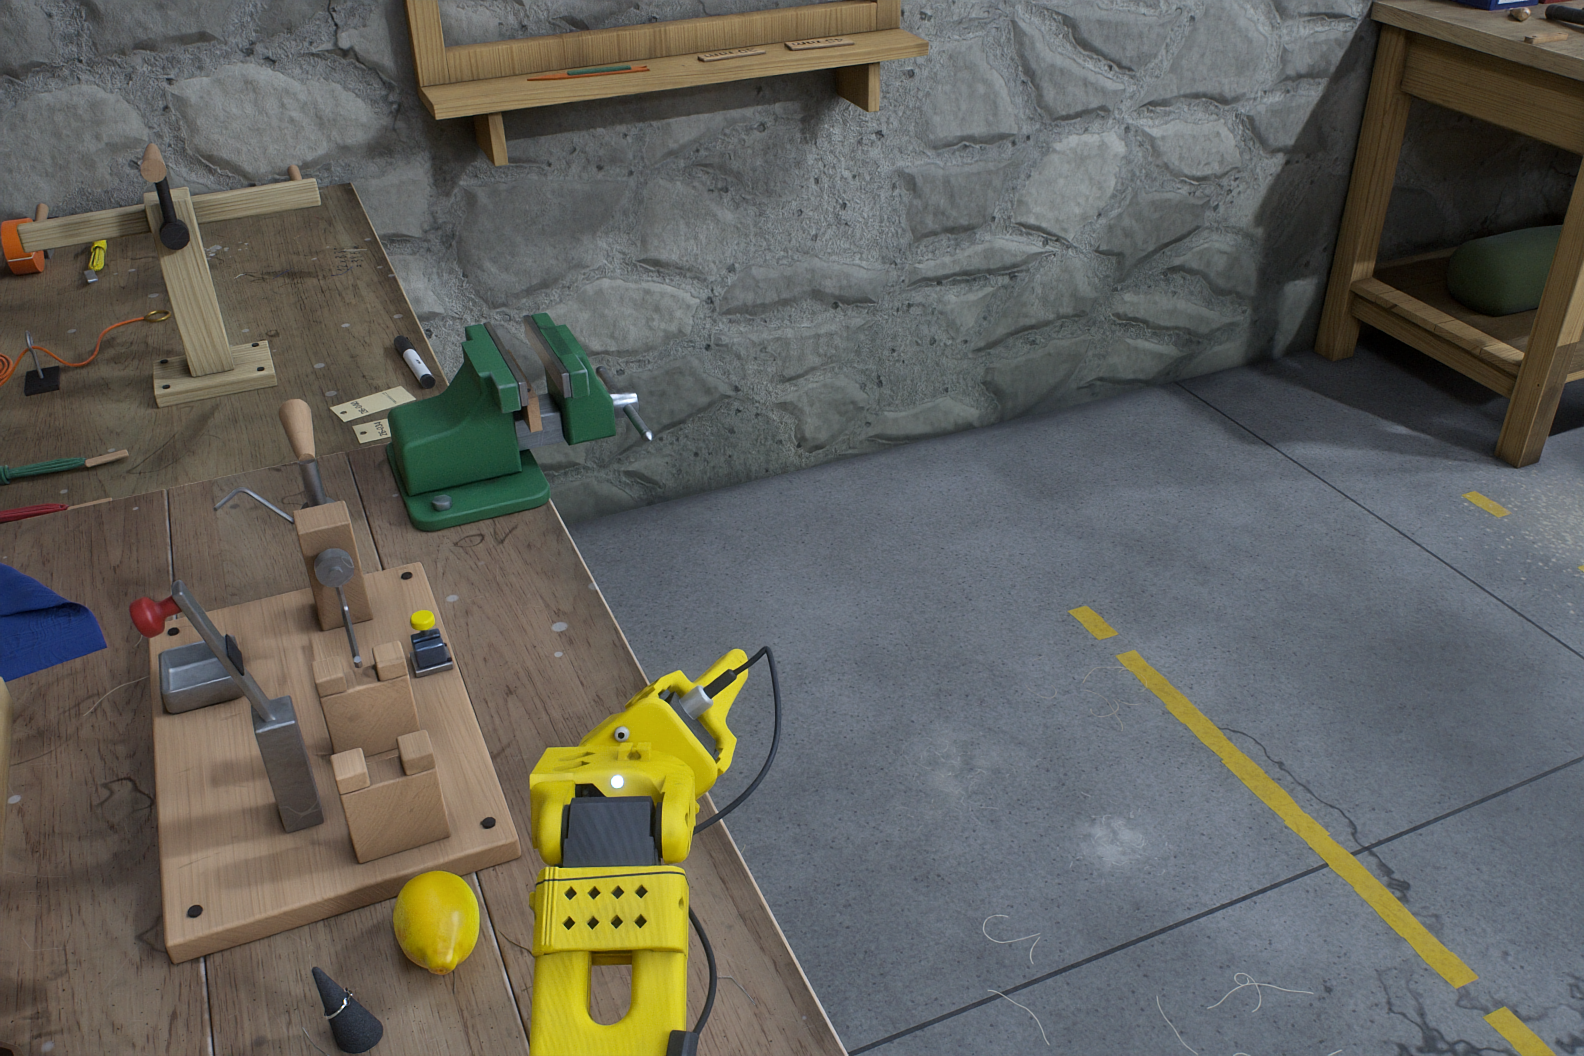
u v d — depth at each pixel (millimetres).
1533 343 2836
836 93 2567
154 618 765
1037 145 2819
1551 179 3516
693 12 2386
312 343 1738
